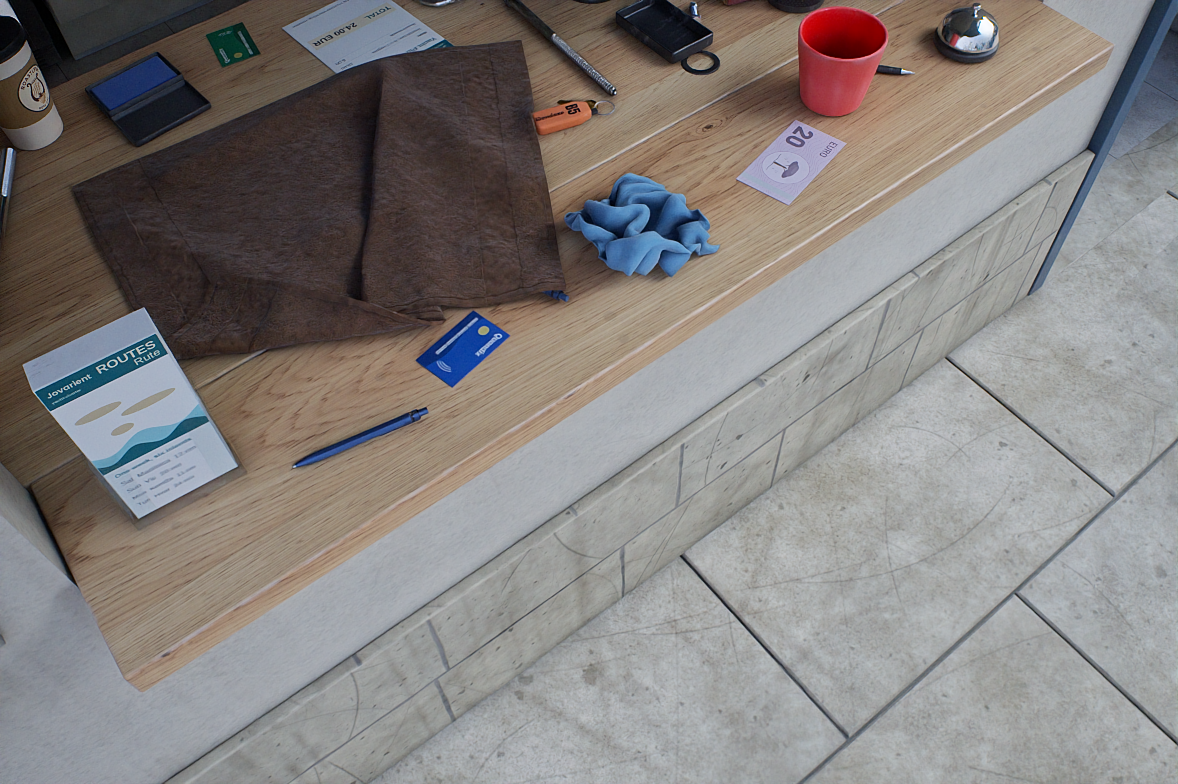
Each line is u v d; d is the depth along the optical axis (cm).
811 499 193.3
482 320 104.9
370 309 102.1
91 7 269.0
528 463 130.1
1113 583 181.2
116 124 124.4
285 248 111.1
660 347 104.9
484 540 136.8
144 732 114.4
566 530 146.3
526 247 110.2
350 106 124.7
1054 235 204.3
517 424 97.5
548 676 174.6
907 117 122.0
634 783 163.6
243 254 110.0
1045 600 179.8
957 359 211.7
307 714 132.9
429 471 94.6
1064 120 171.0
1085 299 220.4
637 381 134.2
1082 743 164.6
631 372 104.5
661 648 176.9
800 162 117.6
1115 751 163.6
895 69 126.2
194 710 118.2
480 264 108.0
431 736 167.8
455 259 108.8
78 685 100.5
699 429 153.5
